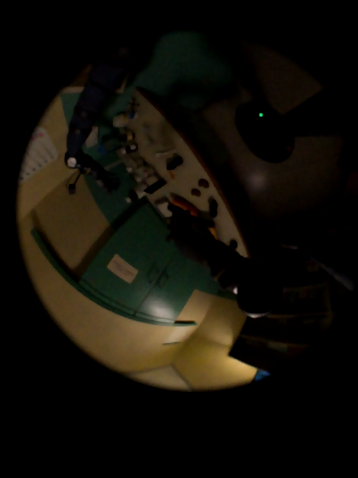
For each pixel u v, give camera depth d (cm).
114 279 30.5
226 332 35.4
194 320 58.2
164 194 52.0
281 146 41.3
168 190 48.3
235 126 66.9
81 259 18.6
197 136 40.2
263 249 100.1
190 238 13.8
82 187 27.1
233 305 70.0
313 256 7.8
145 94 13.7
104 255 31.8
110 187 27.1
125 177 55.8
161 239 66.2
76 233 20.5
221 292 98.9
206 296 85.6
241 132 68.8
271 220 115.7
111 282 27.9
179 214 16.7
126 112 21.5
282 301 30.7
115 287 28.2
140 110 20.6
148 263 53.0
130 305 28.2
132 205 57.9
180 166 35.6
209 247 12.6
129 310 24.8
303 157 39.7
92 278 18.7
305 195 60.0
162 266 59.9
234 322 45.3
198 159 30.6
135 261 46.7
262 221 126.3
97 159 35.4
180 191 44.7
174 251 71.6
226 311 66.2
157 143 31.9
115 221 46.0
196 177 35.8
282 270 6.8
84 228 26.5
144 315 29.6
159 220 68.1
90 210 32.1
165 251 65.8
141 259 50.3
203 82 20.9
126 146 39.7
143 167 45.5
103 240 36.1
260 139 49.4
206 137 50.6
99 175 18.4
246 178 102.3
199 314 67.1
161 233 67.5
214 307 80.1
